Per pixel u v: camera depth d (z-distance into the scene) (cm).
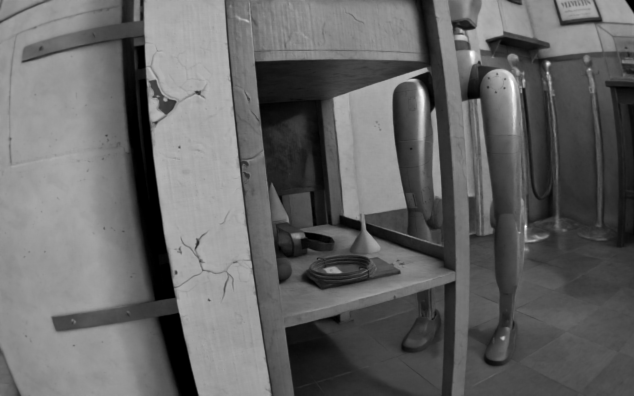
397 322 120.6
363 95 177.4
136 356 55.9
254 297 50.6
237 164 48.0
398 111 97.5
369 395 84.9
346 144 171.7
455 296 69.2
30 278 48.9
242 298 50.1
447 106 63.9
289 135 118.4
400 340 109.0
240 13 50.4
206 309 48.6
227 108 46.7
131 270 54.6
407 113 95.9
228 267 49.0
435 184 196.8
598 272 128.4
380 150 183.5
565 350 85.1
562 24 182.6
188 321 47.9
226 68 46.1
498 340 92.6
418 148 95.4
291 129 118.4
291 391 59.7
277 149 117.6
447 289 71.2
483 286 138.8
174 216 46.0
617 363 68.3
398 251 85.5
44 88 46.9
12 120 45.4
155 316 56.1
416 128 94.9
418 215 102.0
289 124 118.0
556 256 156.6
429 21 63.3
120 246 53.7
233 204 48.3
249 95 52.4
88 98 49.7
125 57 54.7
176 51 43.7
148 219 73.0
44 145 48.1
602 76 166.2
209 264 48.1
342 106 169.1
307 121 119.8
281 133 117.5
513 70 179.6
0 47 42.0
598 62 165.8
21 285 48.4
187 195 46.3
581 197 201.2
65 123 48.9
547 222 204.0
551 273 138.9
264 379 52.4
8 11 40.8
